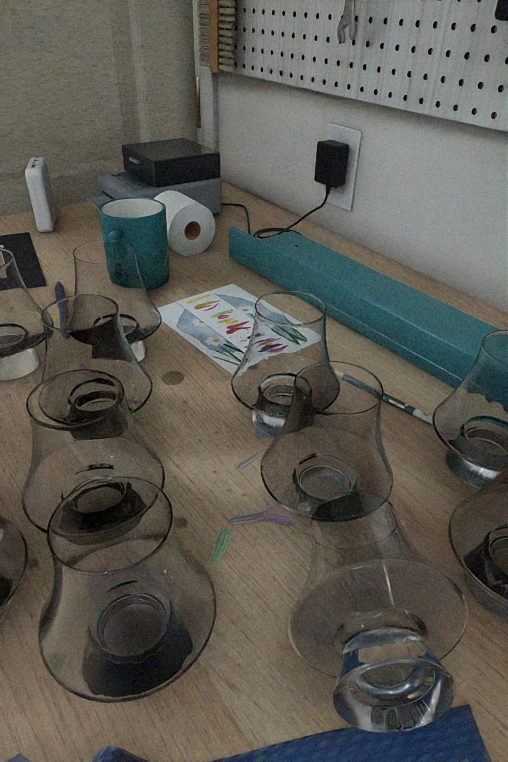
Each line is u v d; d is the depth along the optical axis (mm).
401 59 650
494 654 319
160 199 772
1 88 868
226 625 329
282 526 391
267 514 399
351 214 835
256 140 968
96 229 857
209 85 1011
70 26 884
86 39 907
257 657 313
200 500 408
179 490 416
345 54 715
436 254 729
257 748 276
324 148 786
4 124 895
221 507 403
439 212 704
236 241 746
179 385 526
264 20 819
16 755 269
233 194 1023
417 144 698
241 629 327
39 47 872
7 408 490
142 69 984
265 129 938
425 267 752
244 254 742
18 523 386
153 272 676
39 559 363
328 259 743
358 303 598
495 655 318
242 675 305
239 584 351
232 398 512
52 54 888
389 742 279
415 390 530
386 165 749
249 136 981
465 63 587
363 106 749
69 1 866
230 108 1001
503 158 611
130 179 870
